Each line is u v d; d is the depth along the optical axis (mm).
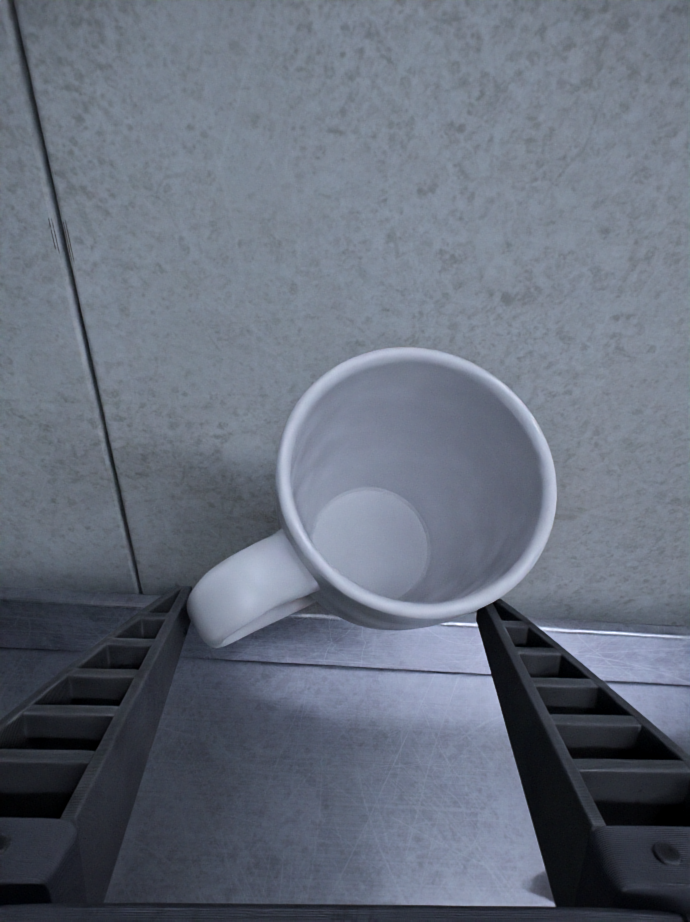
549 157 289
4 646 495
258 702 478
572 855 131
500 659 189
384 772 447
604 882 116
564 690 168
